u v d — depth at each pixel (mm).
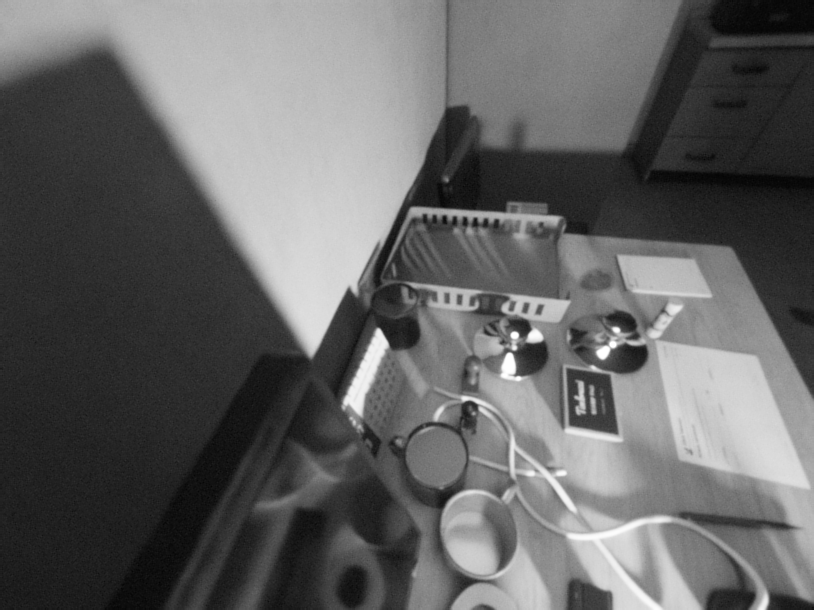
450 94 1196
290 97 364
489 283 719
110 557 239
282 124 357
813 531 410
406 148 811
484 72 1124
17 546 186
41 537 197
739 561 386
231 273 316
